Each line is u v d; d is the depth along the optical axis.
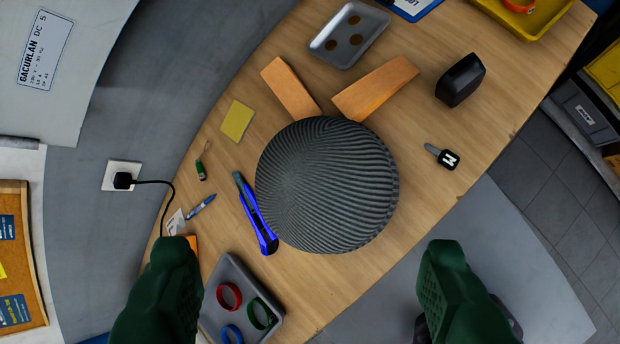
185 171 0.474
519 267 0.391
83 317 0.369
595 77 0.559
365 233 0.272
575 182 1.023
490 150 0.321
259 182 0.251
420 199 0.345
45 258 0.208
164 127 0.381
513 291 0.391
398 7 0.355
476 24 0.325
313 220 0.233
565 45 0.284
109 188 0.324
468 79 0.267
